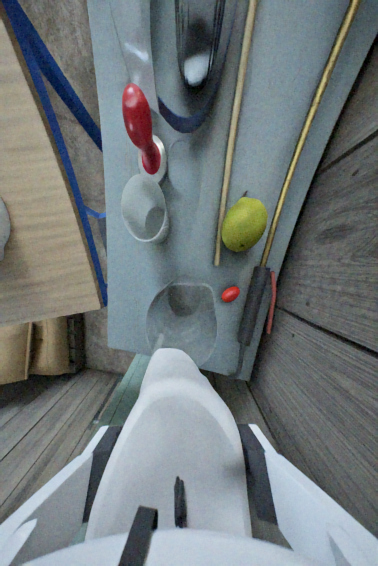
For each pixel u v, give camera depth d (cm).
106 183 26.2
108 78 23.3
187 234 26.3
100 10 22.3
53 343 111.4
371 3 20.1
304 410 20.6
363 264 16.8
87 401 116.5
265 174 23.2
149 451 6.1
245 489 6.5
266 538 27.2
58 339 113.4
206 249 26.5
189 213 25.5
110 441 7.2
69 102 36.8
